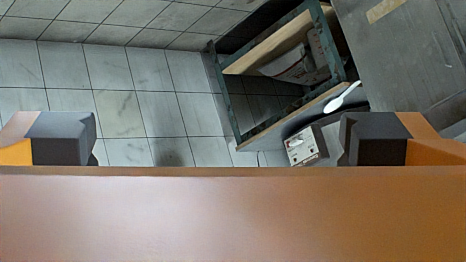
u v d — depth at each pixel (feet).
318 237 0.211
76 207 0.226
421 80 7.460
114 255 0.199
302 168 0.265
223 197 0.235
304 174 0.255
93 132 0.419
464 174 0.254
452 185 0.245
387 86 7.793
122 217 0.220
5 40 8.182
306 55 9.682
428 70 7.392
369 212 0.226
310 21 9.069
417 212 0.226
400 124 0.400
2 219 0.216
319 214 0.225
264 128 9.206
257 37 9.290
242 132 10.132
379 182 0.247
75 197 0.233
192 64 10.048
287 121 8.867
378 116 0.413
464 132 6.996
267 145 9.684
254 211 0.226
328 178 0.250
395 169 0.263
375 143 0.378
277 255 0.201
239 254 0.201
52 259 0.195
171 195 0.236
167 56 9.799
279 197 0.236
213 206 0.229
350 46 8.172
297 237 0.211
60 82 8.467
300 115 8.780
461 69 7.090
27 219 0.217
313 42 9.776
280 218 0.222
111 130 8.674
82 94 8.609
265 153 10.258
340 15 8.275
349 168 0.265
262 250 0.203
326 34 8.430
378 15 7.865
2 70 7.993
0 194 0.233
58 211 0.223
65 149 0.373
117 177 0.248
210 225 0.217
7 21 7.845
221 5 9.058
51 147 0.373
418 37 7.478
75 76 8.649
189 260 0.197
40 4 7.729
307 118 8.992
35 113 0.409
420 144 0.368
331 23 9.316
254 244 0.206
